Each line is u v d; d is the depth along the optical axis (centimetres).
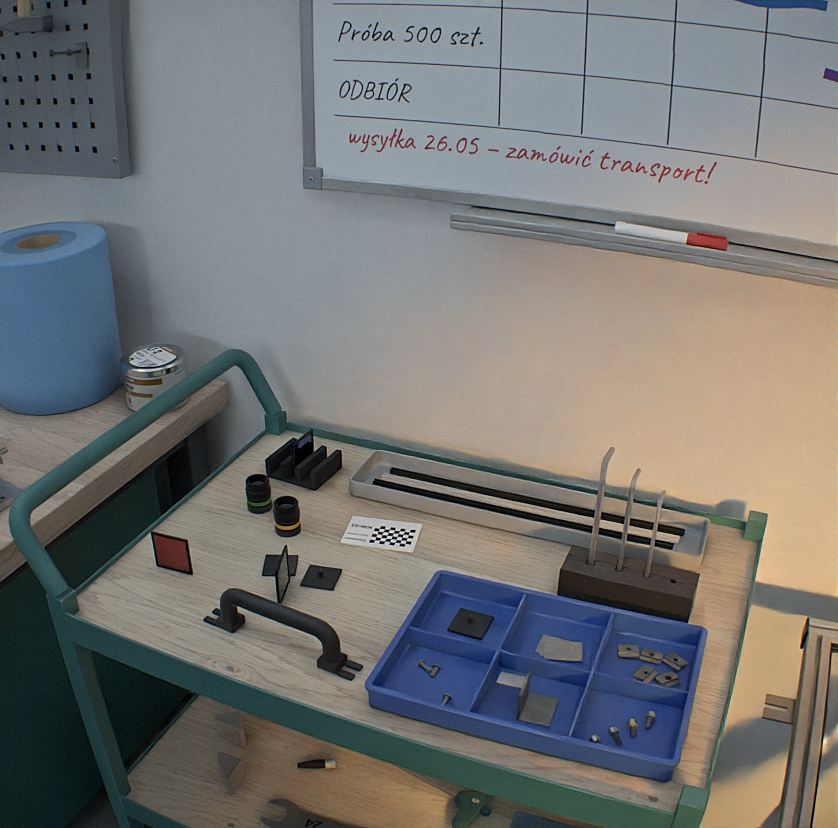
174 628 97.9
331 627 91.8
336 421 140.9
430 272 123.8
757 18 92.2
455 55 108.1
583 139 106.6
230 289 138.3
